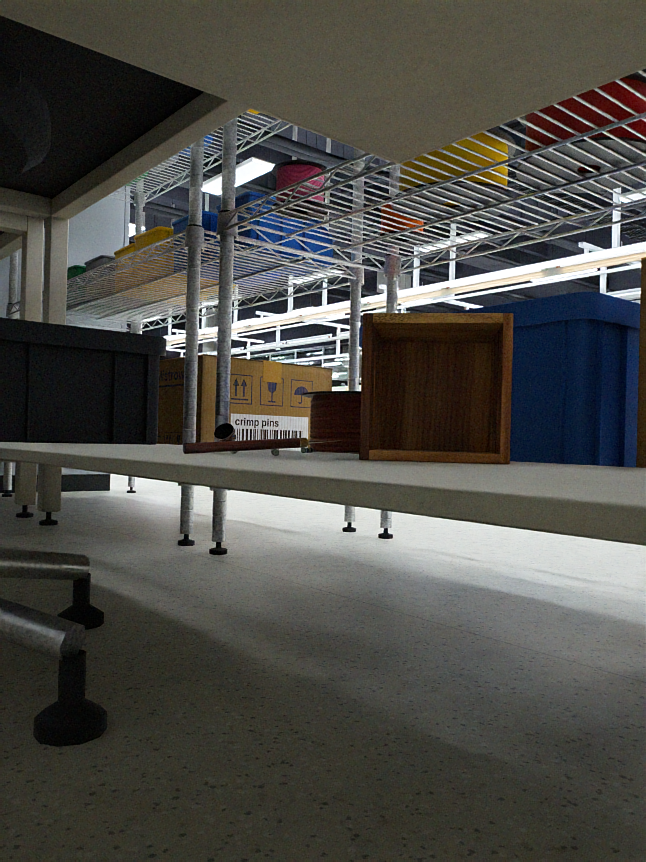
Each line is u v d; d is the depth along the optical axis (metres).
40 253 1.735
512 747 0.494
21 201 1.544
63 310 1.604
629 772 0.461
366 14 0.352
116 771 0.443
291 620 0.821
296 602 0.912
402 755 0.477
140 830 0.378
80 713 0.488
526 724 0.535
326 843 0.371
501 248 1.334
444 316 0.577
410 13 0.350
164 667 0.643
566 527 0.226
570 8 0.343
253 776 0.441
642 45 0.373
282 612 0.857
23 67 1.018
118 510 1.941
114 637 0.734
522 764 0.468
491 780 0.445
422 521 1.872
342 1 0.342
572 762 0.473
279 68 0.406
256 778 0.439
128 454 0.568
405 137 0.494
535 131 0.992
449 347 0.690
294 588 0.996
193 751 0.474
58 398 1.037
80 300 2.211
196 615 0.832
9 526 1.559
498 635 0.781
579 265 6.315
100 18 0.362
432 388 0.692
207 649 0.701
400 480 0.300
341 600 0.930
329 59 0.395
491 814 0.404
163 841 0.368
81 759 0.458
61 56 0.986
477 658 0.695
